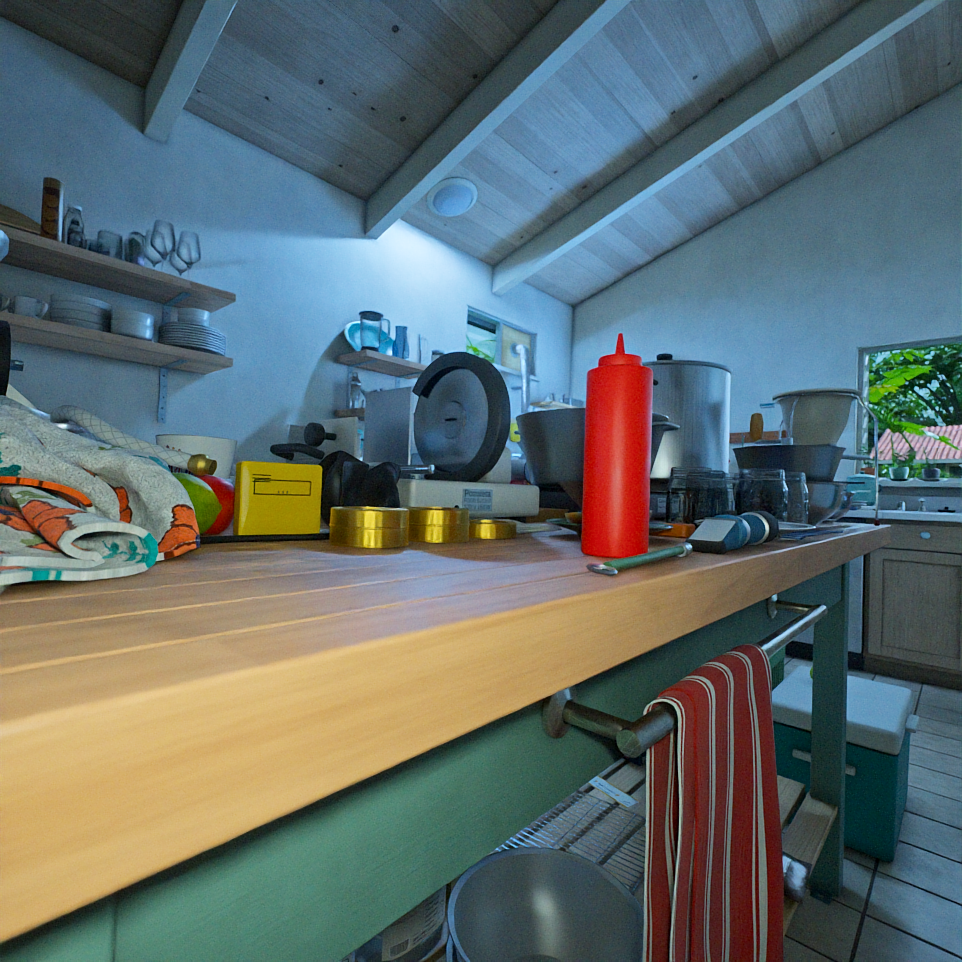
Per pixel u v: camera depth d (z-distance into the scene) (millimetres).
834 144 3603
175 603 220
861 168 3606
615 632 297
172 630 181
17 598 219
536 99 2862
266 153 2874
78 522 270
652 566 391
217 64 2401
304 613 211
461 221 3676
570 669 264
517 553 443
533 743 382
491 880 822
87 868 119
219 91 2519
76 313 2095
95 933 183
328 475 567
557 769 405
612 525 433
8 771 109
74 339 2061
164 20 2198
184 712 133
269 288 2895
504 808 358
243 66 2430
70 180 2251
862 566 3008
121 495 400
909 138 3439
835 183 3703
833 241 3698
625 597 305
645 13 2523
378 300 3429
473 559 395
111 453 378
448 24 2412
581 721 381
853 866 1410
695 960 402
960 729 2305
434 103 2778
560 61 2463
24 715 113
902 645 2887
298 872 248
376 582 287
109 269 2120
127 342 2130
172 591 244
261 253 2860
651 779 403
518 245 4043
